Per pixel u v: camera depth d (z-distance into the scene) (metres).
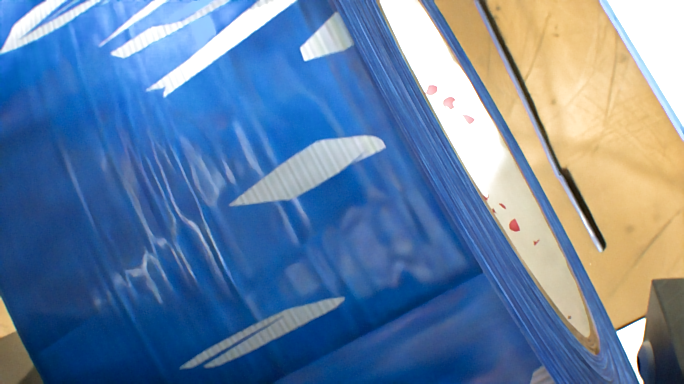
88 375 0.106
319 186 0.098
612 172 0.440
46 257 0.107
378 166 0.096
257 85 0.100
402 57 0.123
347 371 0.101
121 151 0.105
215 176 0.101
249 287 0.101
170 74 0.104
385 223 0.097
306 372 0.102
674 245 0.440
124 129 0.105
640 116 0.441
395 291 0.098
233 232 0.101
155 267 0.103
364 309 0.099
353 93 0.097
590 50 0.441
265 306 0.101
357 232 0.097
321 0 0.099
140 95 0.105
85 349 0.106
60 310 0.106
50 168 0.108
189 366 0.104
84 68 0.109
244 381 0.103
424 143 0.105
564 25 0.442
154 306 0.103
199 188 0.101
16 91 0.113
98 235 0.105
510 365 0.099
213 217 0.101
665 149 0.441
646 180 0.440
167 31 0.105
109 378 0.106
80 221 0.106
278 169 0.099
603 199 0.440
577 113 0.441
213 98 0.102
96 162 0.106
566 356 0.119
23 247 0.108
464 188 0.114
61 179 0.107
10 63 0.115
